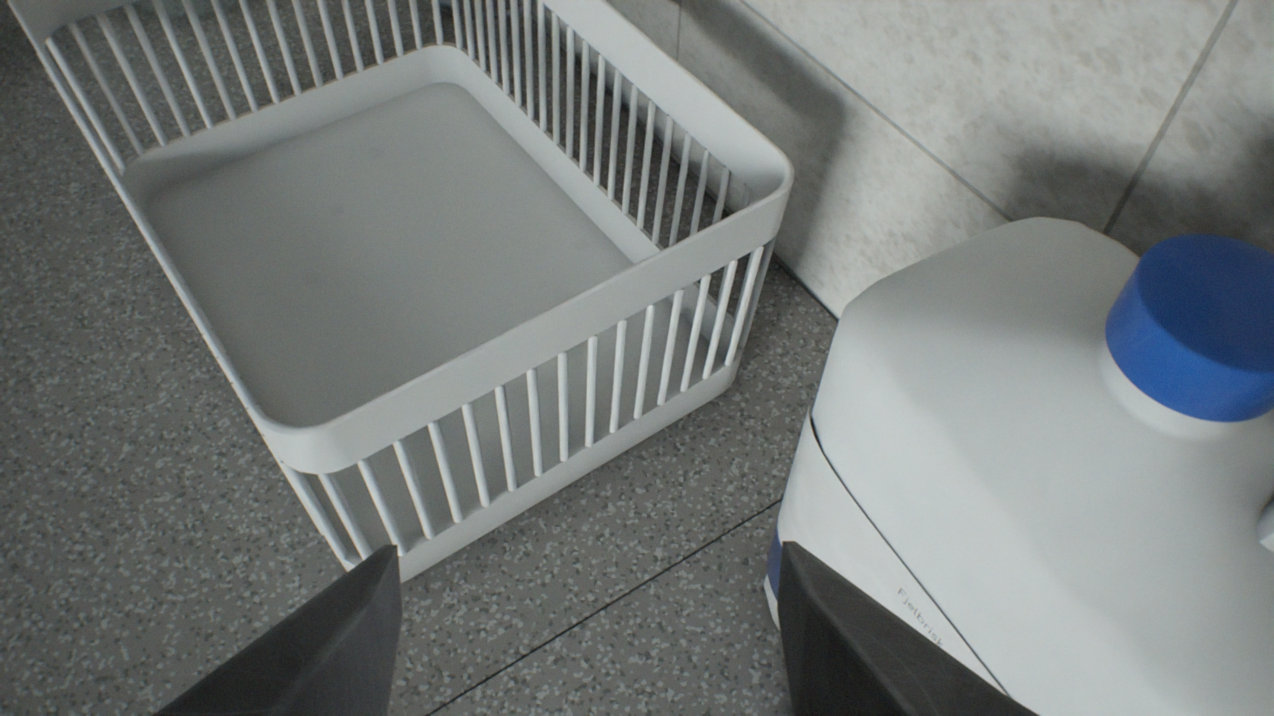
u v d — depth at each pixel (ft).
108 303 2.020
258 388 1.888
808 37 1.742
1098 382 0.962
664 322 2.010
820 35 1.713
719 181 2.211
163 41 2.537
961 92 1.500
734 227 1.489
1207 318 0.864
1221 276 0.894
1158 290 0.882
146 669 1.577
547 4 1.951
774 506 1.780
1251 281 0.891
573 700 1.565
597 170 2.079
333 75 2.473
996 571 0.992
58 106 2.377
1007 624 1.012
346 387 1.895
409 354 1.945
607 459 1.805
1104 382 0.958
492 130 2.345
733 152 1.656
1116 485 0.930
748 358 1.977
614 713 1.554
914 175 1.667
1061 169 1.405
